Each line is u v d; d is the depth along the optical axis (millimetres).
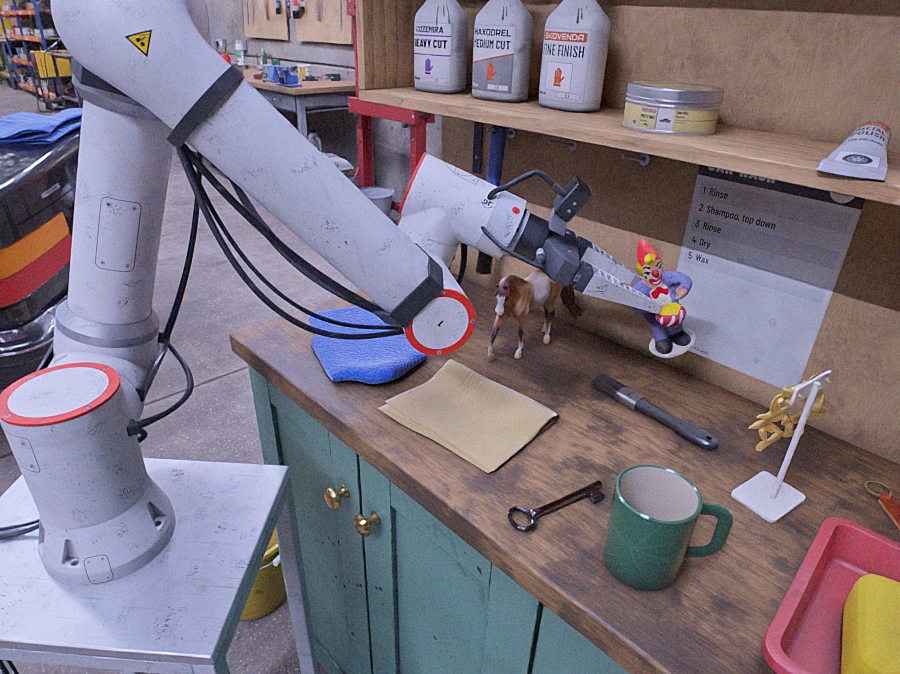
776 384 834
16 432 563
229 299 3208
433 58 937
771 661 465
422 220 700
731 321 853
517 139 1030
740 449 766
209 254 3787
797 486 706
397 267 603
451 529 679
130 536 655
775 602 561
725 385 893
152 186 638
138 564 666
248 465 830
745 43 724
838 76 665
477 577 710
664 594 567
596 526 643
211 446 2128
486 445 750
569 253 699
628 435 787
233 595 644
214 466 826
